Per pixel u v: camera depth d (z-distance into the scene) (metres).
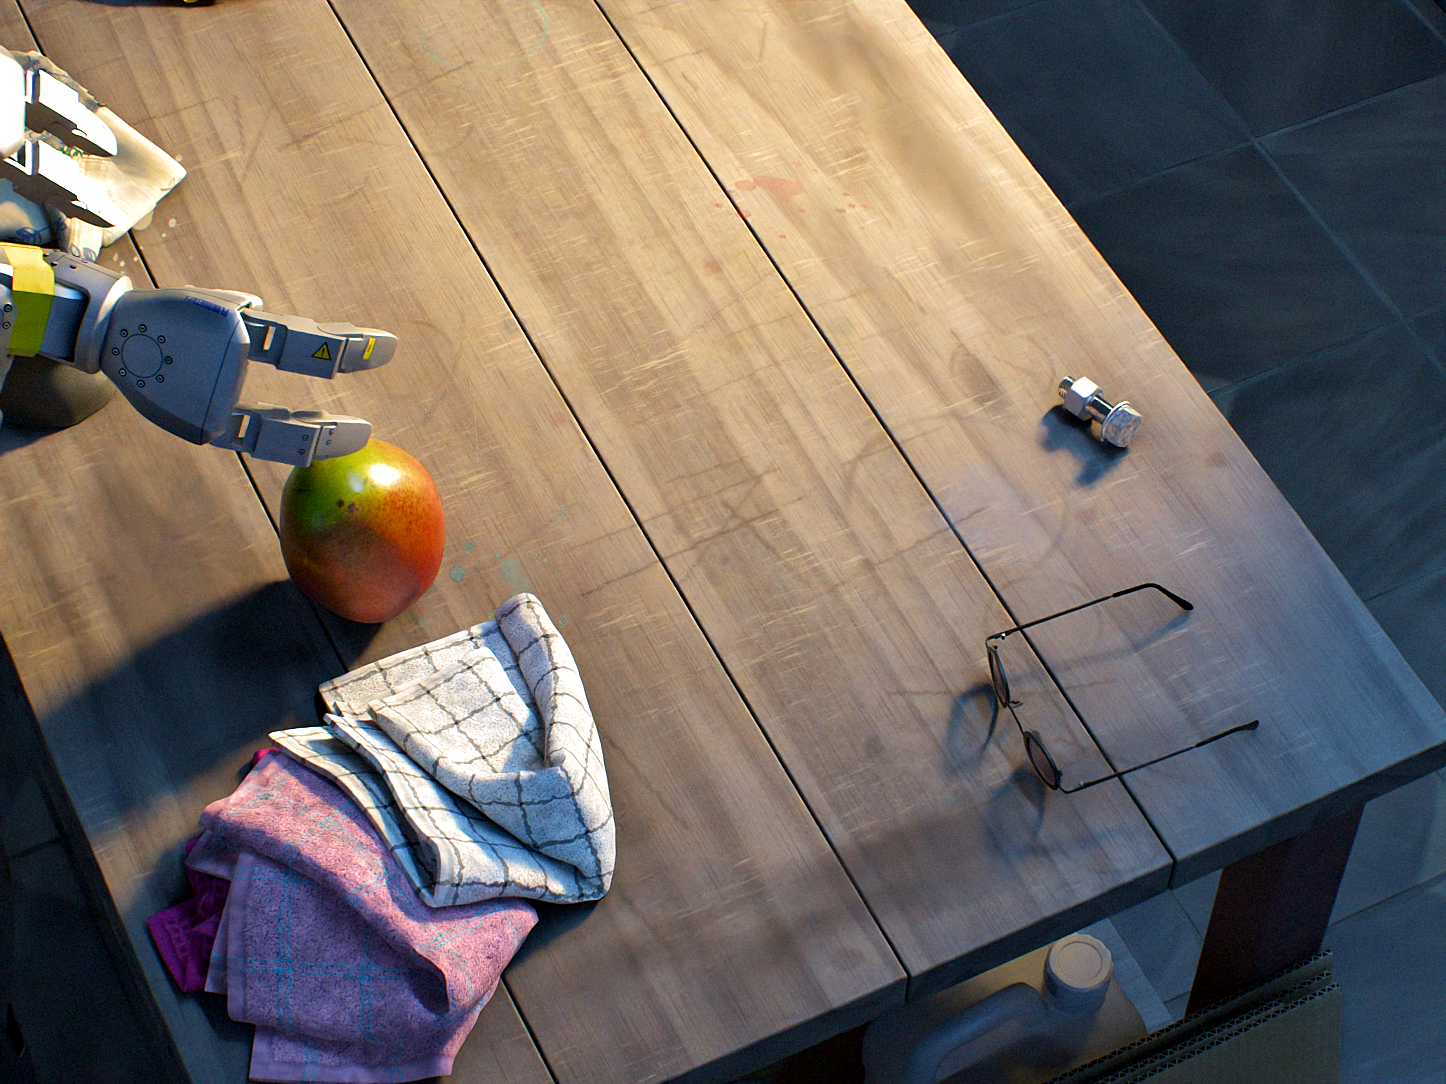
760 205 2.192
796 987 1.800
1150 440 2.063
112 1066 2.610
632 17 2.312
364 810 1.796
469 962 1.746
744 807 1.877
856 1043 2.298
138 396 1.779
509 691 1.896
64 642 1.945
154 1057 2.619
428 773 1.841
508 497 2.024
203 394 1.769
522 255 2.158
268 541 1.998
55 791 2.784
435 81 2.266
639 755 1.900
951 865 1.854
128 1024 2.636
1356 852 2.766
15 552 1.989
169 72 2.270
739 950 1.815
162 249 2.157
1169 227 3.246
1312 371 3.124
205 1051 1.766
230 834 1.790
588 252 2.161
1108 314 2.133
